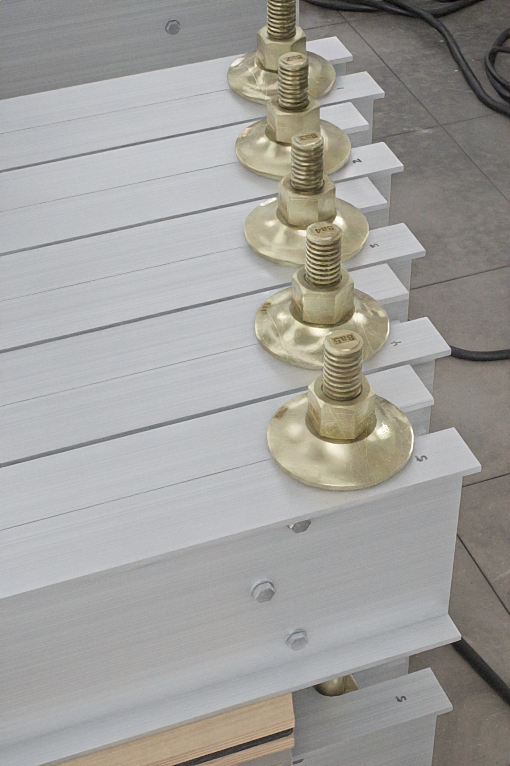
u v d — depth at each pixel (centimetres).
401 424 149.3
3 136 191.4
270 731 155.0
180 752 152.1
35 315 164.2
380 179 189.9
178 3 236.1
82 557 137.7
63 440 149.4
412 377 156.1
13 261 171.6
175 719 154.1
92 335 161.6
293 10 194.4
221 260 171.4
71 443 149.1
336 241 153.5
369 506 149.1
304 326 158.4
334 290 156.2
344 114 194.8
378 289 167.2
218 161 186.7
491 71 340.8
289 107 183.0
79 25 232.4
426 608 162.4
